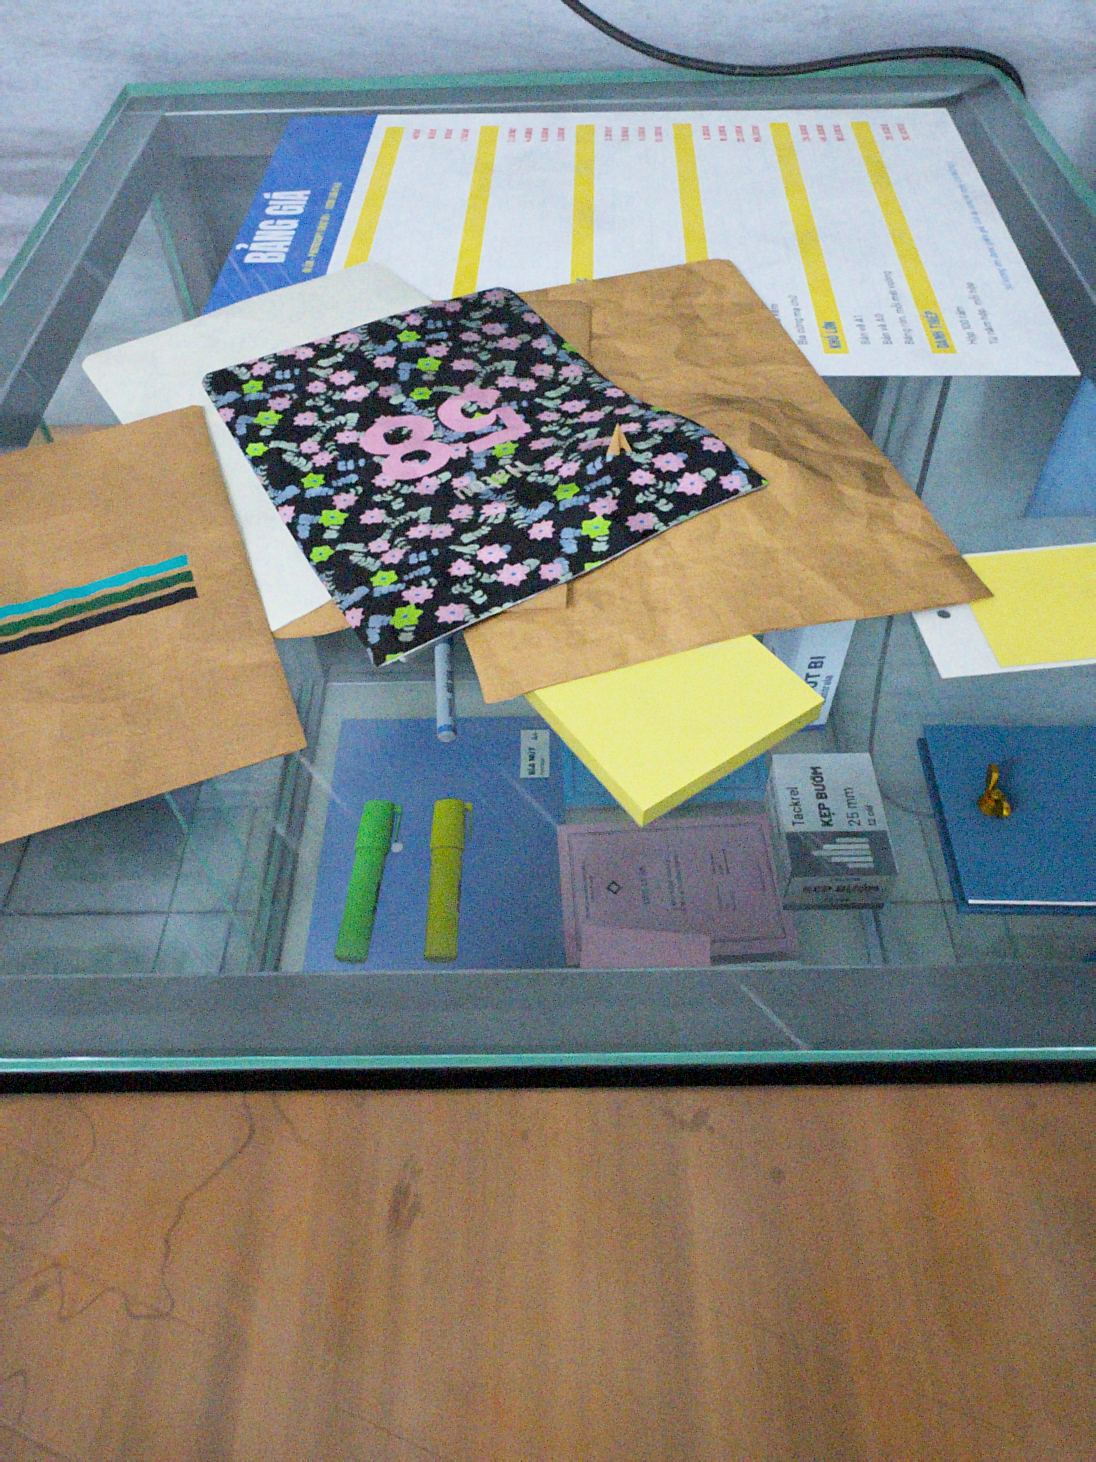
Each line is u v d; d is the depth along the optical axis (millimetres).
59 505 431
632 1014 328
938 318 507
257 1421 231
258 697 362
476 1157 266
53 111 742
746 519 386
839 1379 234
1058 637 372
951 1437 226
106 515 426
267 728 353
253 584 395
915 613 382
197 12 695
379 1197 260
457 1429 229
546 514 395
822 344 495
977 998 297
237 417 463
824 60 673
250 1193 261
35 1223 258
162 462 444
